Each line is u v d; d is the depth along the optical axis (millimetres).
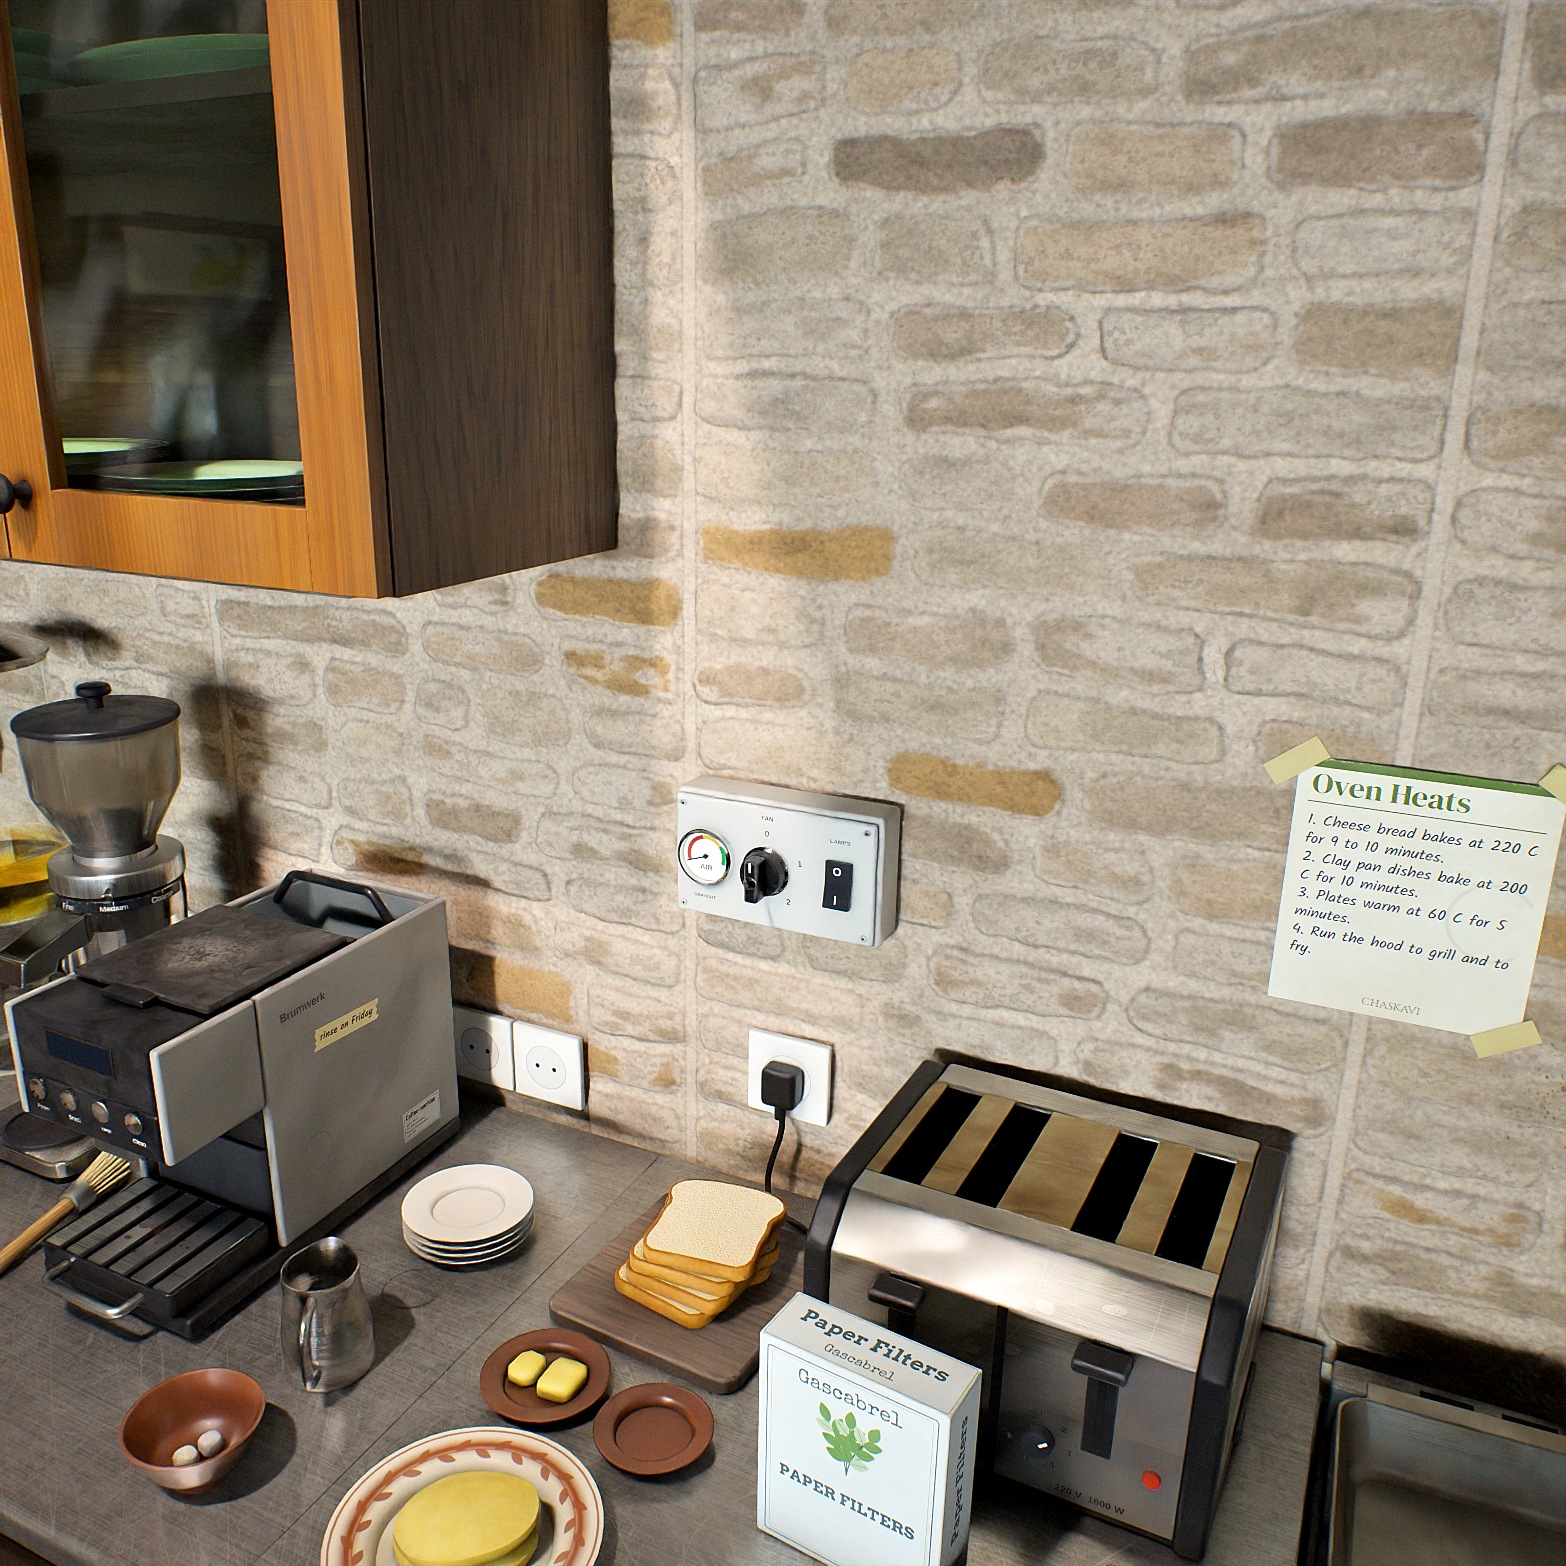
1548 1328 1043
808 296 1082
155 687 1543
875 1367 855
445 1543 875
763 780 1222
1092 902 1115
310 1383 1015
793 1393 883
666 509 1190
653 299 1142
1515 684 928
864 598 1131
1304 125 897
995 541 1065
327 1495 957
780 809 1155
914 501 1087
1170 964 1100
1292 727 1005
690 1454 981
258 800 1515
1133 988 1119
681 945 1312
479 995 1446
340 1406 1040
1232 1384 871
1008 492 1052
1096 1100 1162
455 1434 989
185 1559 902
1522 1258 1038
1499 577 921
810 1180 1317
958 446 1062
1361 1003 1031
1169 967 1101
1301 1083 1078
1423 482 925
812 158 1051
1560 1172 1008
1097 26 938
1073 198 976
